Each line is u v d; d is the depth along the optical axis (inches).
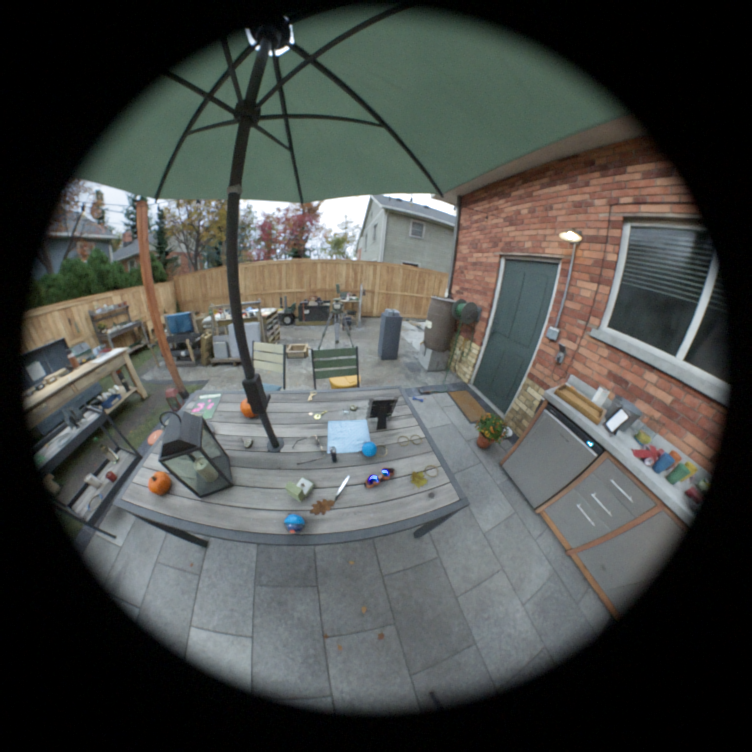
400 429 35.42
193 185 17.45
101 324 48.56
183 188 16.51
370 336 175.61
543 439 36.79
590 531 14.52
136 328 94.49
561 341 46.99
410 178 29.02
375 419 37.68
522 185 44.42
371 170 27.78
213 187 21.21
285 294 209.83
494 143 11.75
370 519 18.69
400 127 15.45
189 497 13.77
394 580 22.69
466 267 98.72
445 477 25.15
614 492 13.38
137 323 86.39
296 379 97.68
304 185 33.49
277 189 31.91
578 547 15.11
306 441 30.09
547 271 50.35
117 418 34.00
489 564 22.97
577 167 19.45
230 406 33.94
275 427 31.69
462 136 13.18
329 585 20.50
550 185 32.67
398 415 39.29
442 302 100.30
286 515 17.20
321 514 18.48
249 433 28.73
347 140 19.35
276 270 192.33
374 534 16.72
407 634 11.04
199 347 96.29
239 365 103.39
